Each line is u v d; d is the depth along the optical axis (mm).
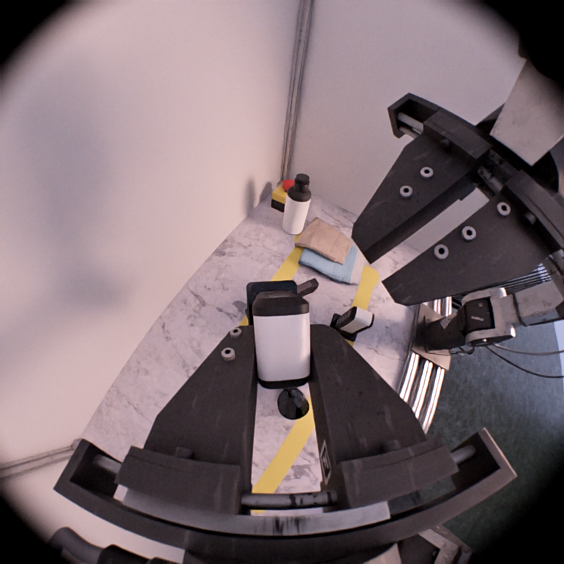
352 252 454
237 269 423
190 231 330
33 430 116
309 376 83
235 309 381
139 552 98
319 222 488
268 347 80
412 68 181
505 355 1089
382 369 340
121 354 286
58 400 162
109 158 137
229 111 238
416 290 67
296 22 182
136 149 158
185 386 66
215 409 58
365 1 118
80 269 163
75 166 109
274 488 227
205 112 205
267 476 239
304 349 81
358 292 418
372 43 178
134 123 136
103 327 227
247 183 414
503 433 744
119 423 248
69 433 186
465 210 323
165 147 190
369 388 63
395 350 359
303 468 249
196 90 169
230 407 59
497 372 1016
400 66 190
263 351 80
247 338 94
